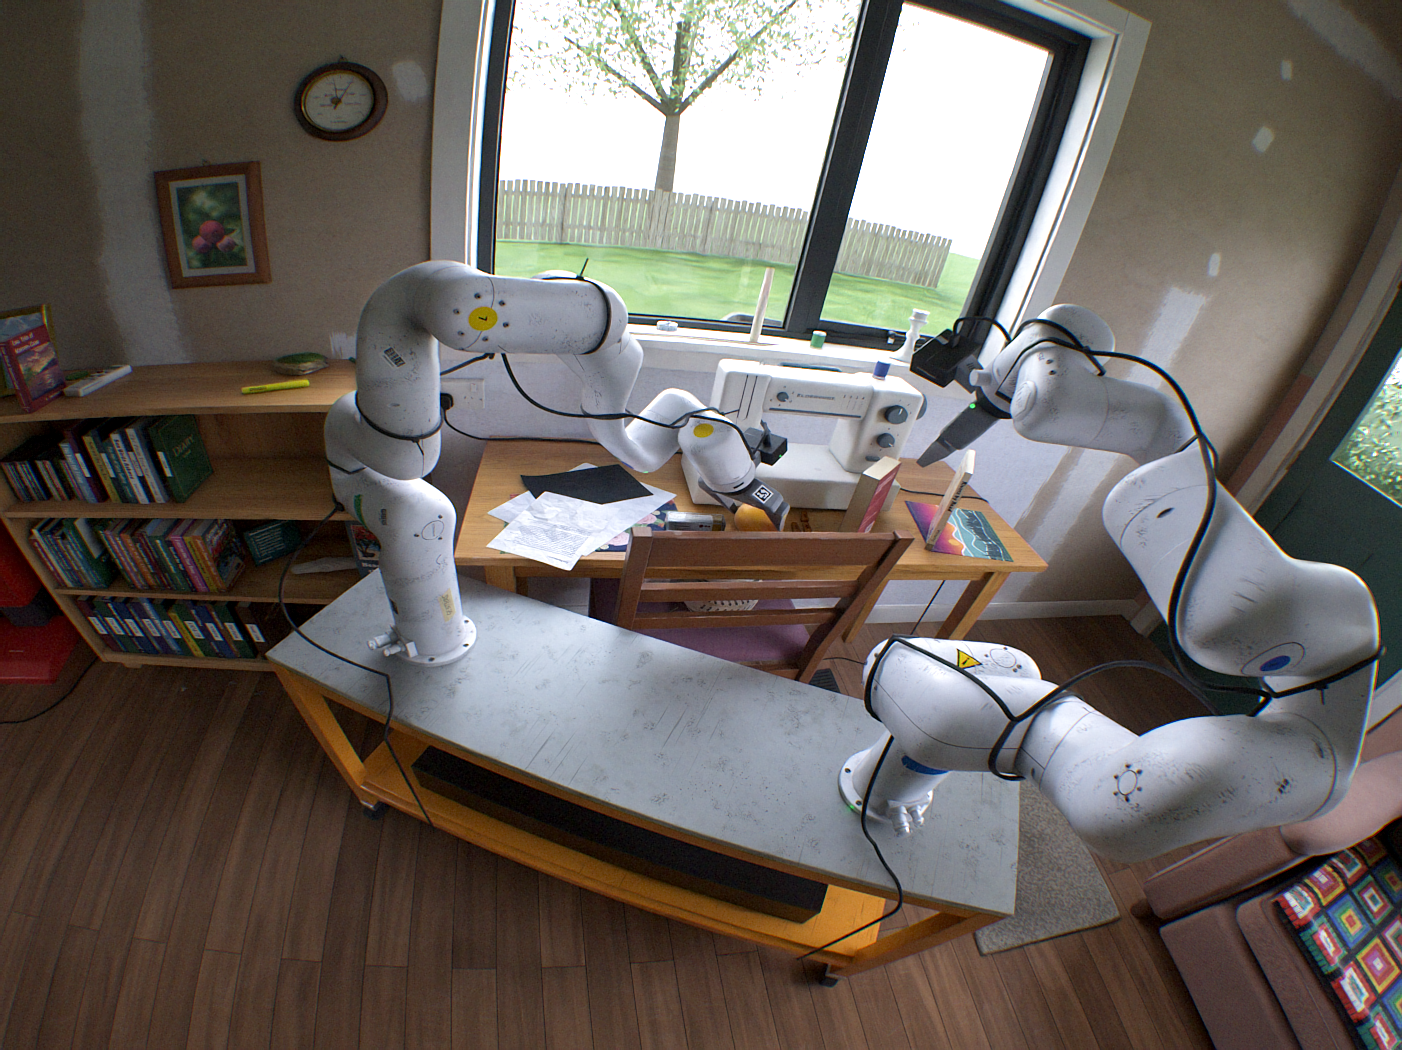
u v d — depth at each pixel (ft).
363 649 2.705
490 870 3.760
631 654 2.942
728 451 2.511
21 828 2.996
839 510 3.997
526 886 3.703
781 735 2.629
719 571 3.645
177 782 3.763
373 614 2.909
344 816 3.889
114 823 3.320
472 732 2.423
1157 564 1.027
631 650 2.964
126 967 2.490
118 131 2.301
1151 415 1.400
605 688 2.738
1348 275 3.901
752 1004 3.157
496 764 2.373
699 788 2.347
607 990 3.149
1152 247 3.753
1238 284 3.999
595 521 3.509
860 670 5.945
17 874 2.697
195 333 3.404
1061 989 3.236
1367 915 2.320
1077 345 1.418
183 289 3.167
